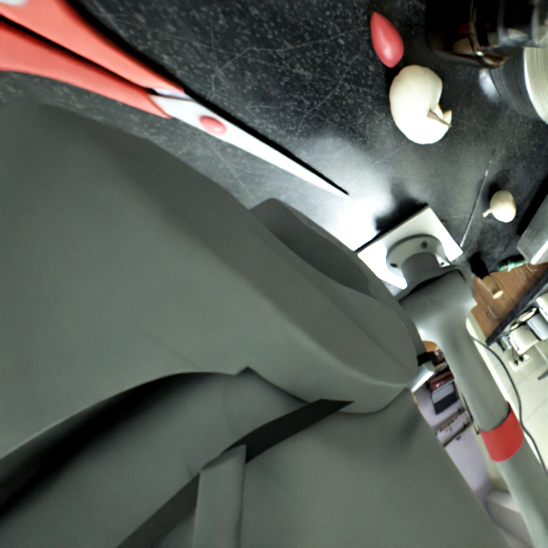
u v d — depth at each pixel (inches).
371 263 11.05
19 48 3.34
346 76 5.76
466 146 9.31
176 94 4.48
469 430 158.73
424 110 6.01
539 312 59.32
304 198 7.42
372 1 5.06
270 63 4.94
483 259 18.43
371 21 4.79
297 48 4.99
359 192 8.30
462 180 10.62
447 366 181.05
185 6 3.96
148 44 4.04
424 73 5.75
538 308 59.97
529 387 59.36
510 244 19.09
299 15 4.67
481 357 9.26
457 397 177.47
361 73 5.87
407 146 7.97
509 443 7.72
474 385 8.37
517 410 53.54
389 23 4.98
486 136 9.47
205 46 4.36
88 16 3.60
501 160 11.02
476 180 11.12
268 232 2.22
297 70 5.23
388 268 11.48
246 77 4.91
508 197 11.68
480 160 10.29
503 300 55.67
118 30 3.81
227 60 4.61
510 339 63.83
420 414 2.76
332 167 7.18
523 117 9.77
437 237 12.35
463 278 9.99
